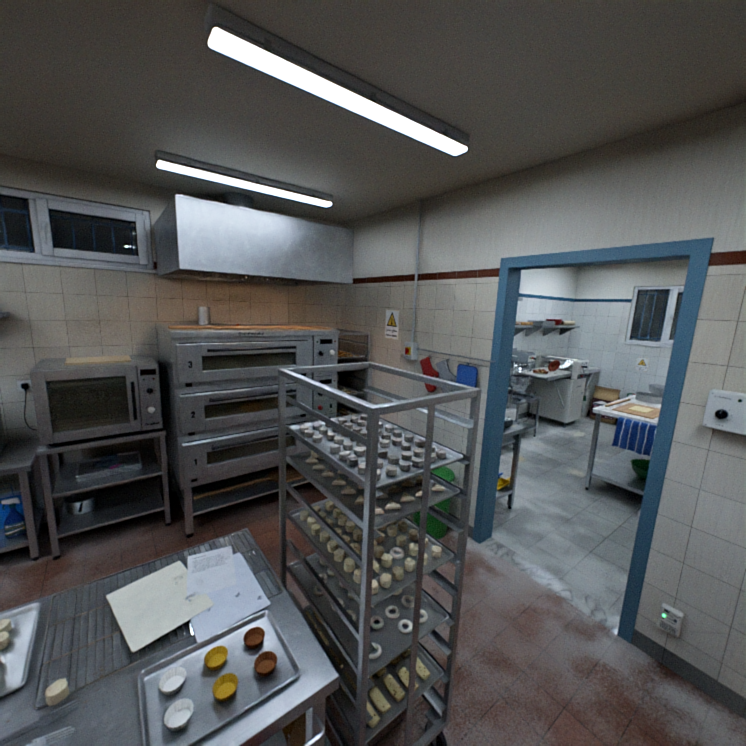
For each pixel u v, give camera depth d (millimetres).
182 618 1045
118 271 2838
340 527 1464
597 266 6184
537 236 2222
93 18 1179
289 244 2523
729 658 1663
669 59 1257
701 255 1623
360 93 1441
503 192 2383
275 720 818
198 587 1158
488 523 2800
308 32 1196
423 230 2991
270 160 2276
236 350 2552
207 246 2212
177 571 1224
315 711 925
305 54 1281
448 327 2855
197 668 923
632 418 3300
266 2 1085
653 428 3114
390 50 1263
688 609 1768
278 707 843
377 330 3606
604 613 2176
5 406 2580
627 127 1713
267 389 2804
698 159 1612
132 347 2979
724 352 1592
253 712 831
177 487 3116
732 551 1624
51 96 1654
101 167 2534
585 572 2514
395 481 1041
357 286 3827
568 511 3282
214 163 2367
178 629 1031
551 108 1578
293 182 2669
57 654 948
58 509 2867
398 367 3388
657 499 1828
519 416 6048
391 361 3465
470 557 2615
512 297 2475
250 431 2832
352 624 1170
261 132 1908
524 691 1709
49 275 2602
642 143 1769
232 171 2454
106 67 1426
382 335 3547
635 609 1948
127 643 984
